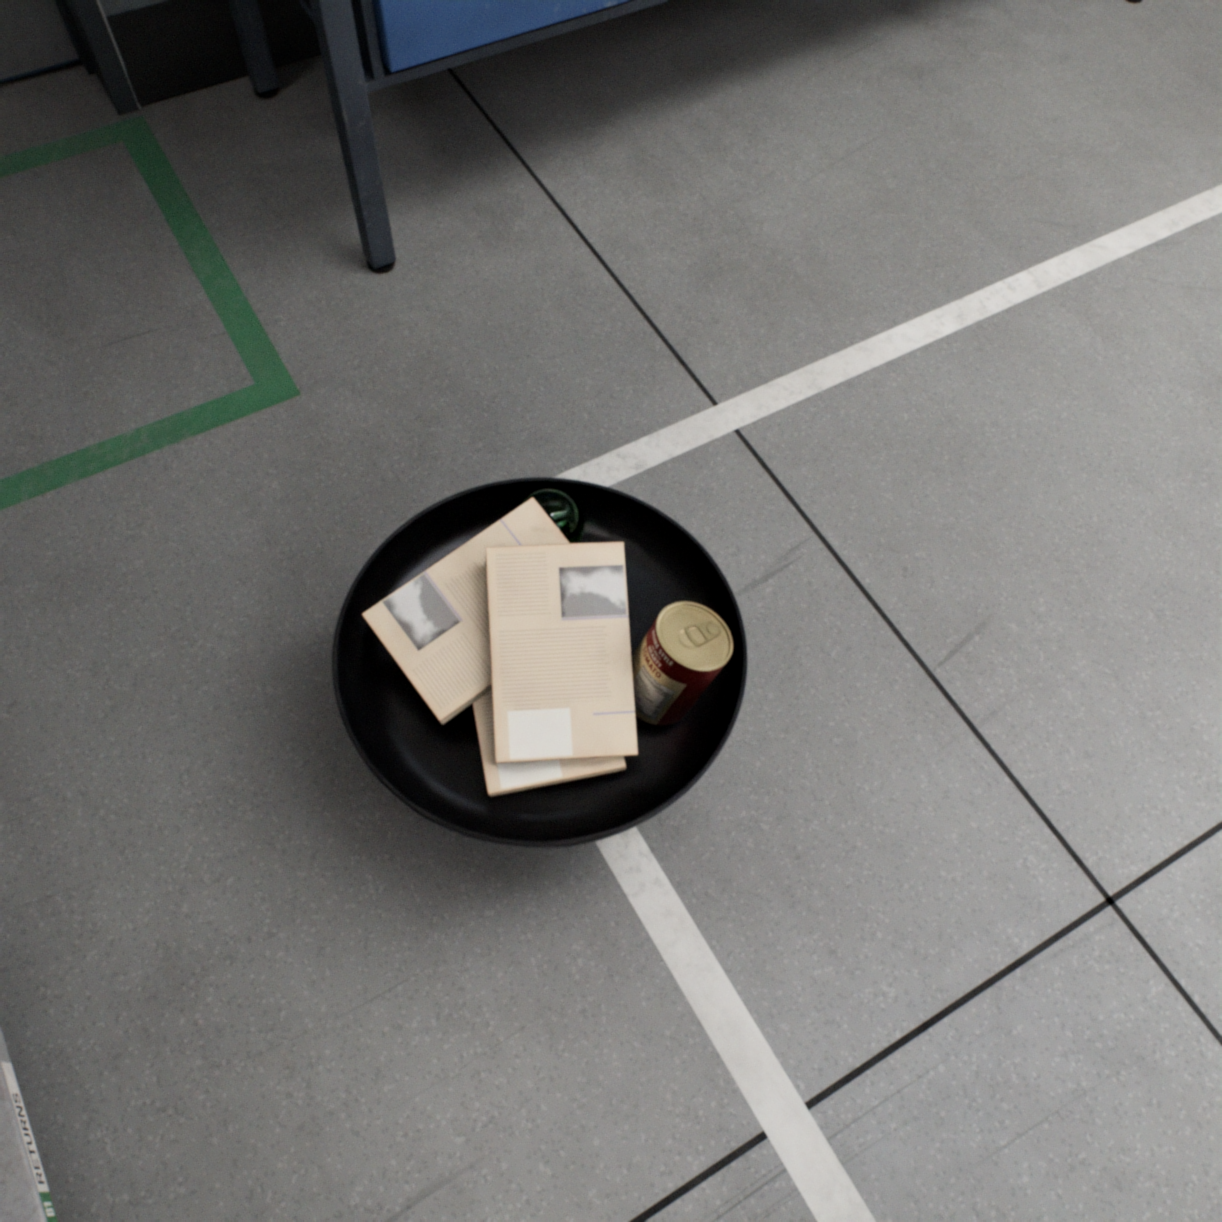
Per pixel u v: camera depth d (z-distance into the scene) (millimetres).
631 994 1102
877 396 1515
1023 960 1136
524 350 1529
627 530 1177
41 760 1197
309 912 1128
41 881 1132
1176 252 1690
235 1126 1026
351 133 1375
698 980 1111
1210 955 1148
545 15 1372
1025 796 1228
